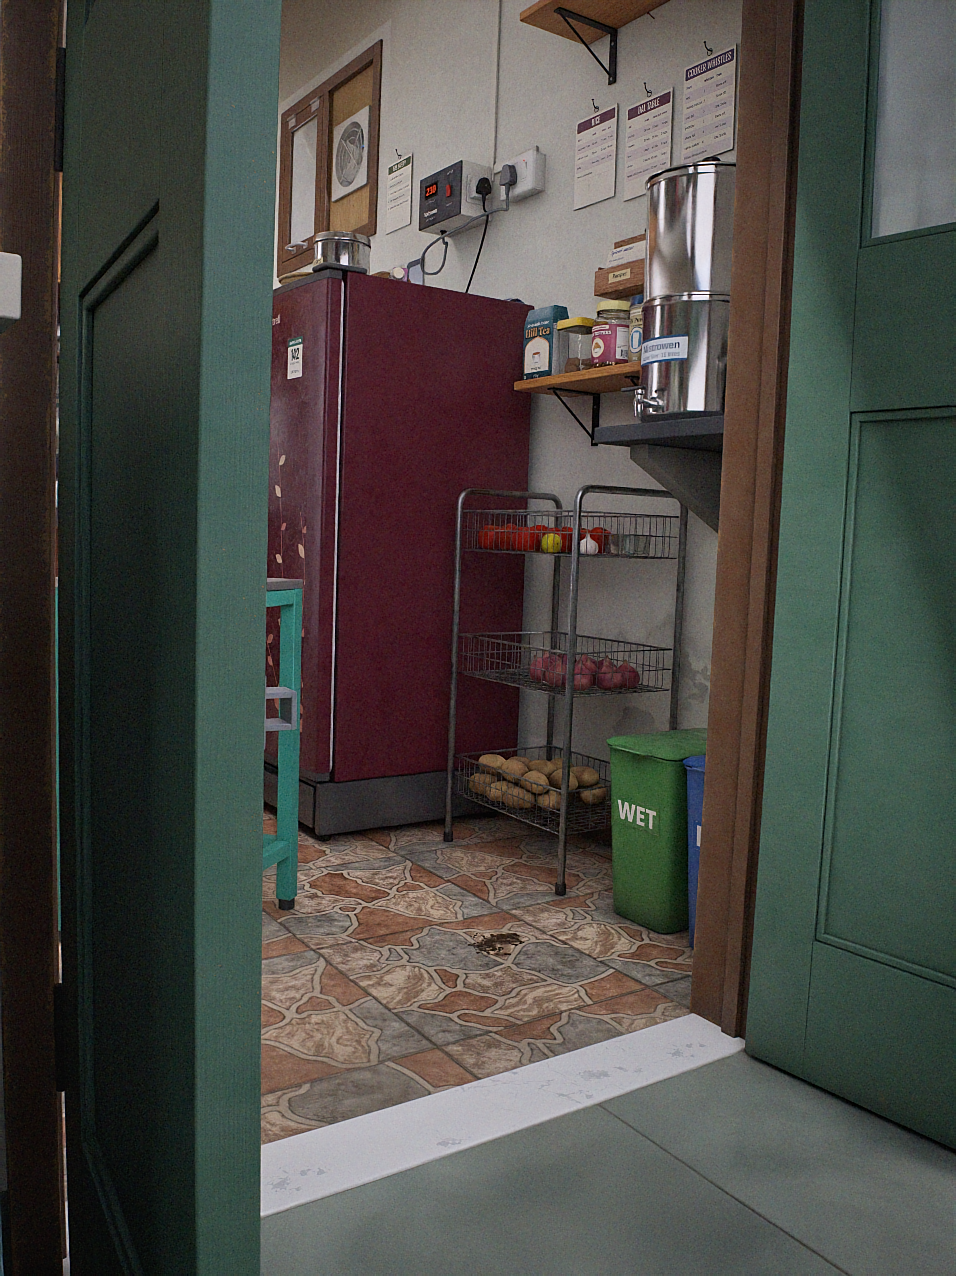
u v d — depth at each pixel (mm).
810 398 1348
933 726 1245
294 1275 991
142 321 635
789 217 1409
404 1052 1446
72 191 812
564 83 2541
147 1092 662
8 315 475
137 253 619
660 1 2237
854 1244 1060
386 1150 1203
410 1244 1044
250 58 471
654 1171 1184
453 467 2505
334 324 2298
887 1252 1047
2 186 840
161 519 545
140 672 650
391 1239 1051
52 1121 937
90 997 838
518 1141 1237
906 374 1245
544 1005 1611
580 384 2325
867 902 1319
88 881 828
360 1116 1274
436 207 2839
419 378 2430
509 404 2576
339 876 2187
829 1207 1122
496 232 2792
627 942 1879
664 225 1832
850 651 1328
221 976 508
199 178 474
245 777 504
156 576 557
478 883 2175
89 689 815
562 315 2374
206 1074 509
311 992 1626
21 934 907
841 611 1328
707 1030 1535
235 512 489
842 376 1311
